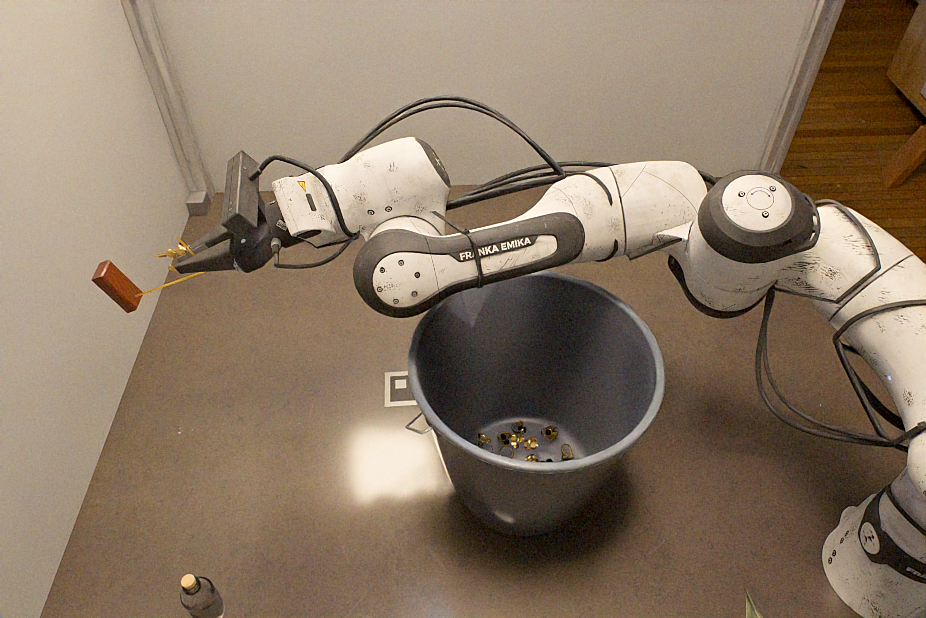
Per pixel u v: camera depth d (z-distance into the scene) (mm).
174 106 1325
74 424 990
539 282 942
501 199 1499
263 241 820
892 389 722
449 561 942
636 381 887
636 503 1000
